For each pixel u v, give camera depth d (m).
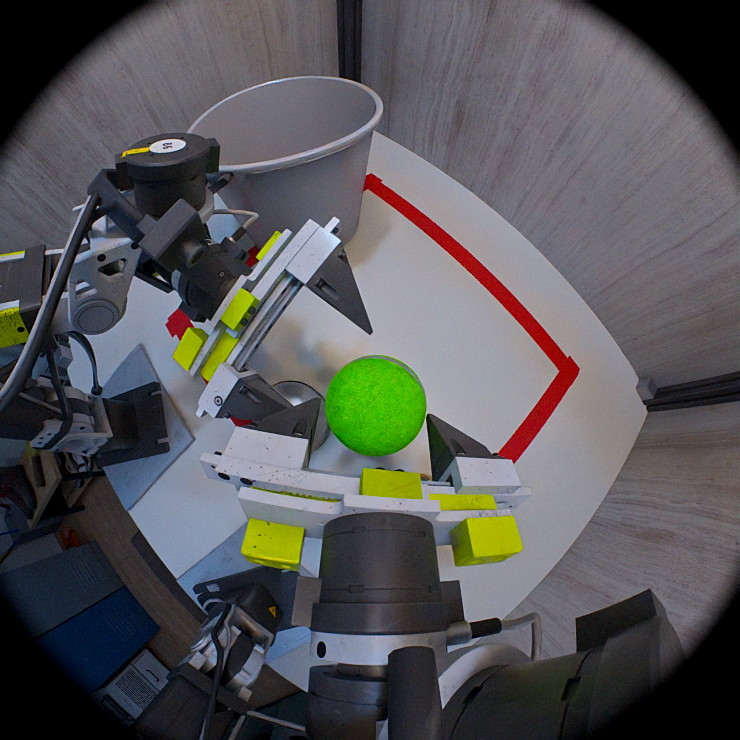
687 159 0.129
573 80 0.176
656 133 0.143
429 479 0.346
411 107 0.422
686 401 0.316
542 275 0.475
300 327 0.434
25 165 0.127
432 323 0.442
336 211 0.345
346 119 0.324
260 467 0.119
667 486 0.265
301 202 0.293
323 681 0.054
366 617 0.069
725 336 0.206
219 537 0.360
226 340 0.196
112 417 0.310
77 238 0.089
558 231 0.413
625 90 0.132
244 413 0.202
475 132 0.380
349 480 0.124
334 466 0.393
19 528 0.651
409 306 0.447
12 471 0.614
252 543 0.108
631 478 0.356
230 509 0.371
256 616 0.259
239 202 0.282
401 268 0.461
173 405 0.393
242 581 0.325
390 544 0.094
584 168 0.279
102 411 0.298
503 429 0.411
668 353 0.339
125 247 0.126
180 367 0.413
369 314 0.442
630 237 0.292
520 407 0.419
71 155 0.187
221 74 0.267
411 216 0.487
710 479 0.189
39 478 0.682
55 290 0.084
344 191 0.315
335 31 0.293
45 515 0.763
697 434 0.260
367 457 0.397
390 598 0.076
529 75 0.216
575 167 0.291
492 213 0.502
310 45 0.303
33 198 0.175
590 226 0.347
